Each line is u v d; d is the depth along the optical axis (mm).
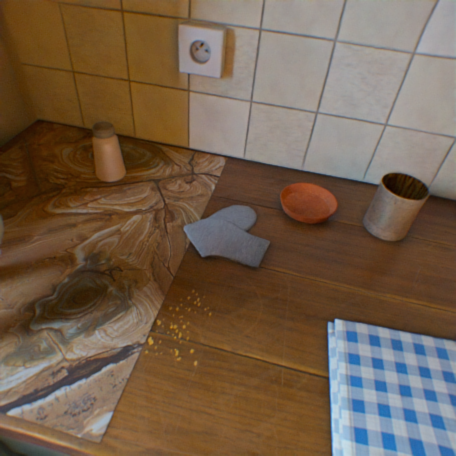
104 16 673
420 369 455
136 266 560
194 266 569
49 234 597
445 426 407
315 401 430
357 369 450
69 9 680
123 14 667
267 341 483
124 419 401
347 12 577
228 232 611
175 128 796
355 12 574
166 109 771
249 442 393
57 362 442
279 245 617
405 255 620
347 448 384
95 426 392
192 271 562
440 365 461
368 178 763
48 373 431
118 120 819
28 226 607
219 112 746
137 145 817
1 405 401
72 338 466
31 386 418
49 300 505
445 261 616
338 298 544
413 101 641
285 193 705
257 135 759
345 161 750
